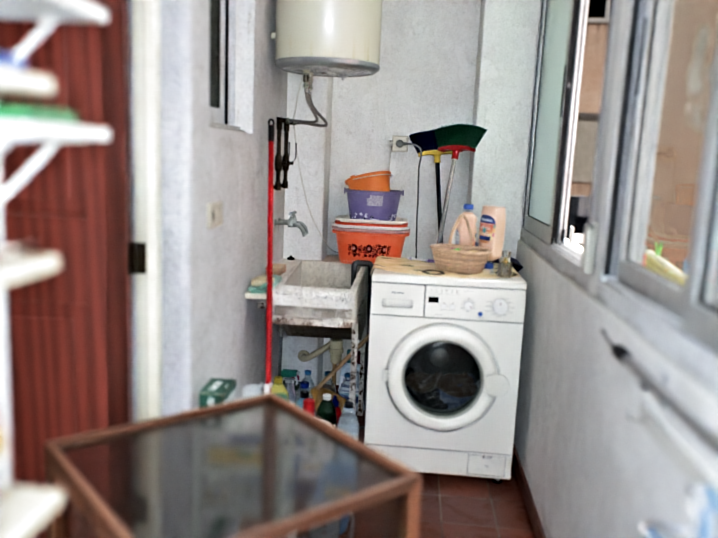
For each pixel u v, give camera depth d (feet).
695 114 4.641
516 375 8.854
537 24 10.188
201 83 6.526
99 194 6.167
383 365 8.985
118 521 3.895
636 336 4.993
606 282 6.065
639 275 5.429
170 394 6.702
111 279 6.289
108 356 6.410
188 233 6.451
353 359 9.263
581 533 6.154
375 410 9.093
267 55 9.253
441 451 9.119
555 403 7.450
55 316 6.409
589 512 5.933
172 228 6.432
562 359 7.232
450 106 11.217
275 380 9.822
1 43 6.013
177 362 6.643
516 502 8.729
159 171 6.282
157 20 6.051
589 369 6.165
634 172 5.762
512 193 10.614
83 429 6.577
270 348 8.487
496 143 10.516
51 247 6.269
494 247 9.367
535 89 10.294
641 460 4.734
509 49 10.283
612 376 5.480
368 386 9.048
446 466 9.146
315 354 11.138
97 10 3.203
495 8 10.209
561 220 8.392
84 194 6.209
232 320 8.172
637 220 5.648
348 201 10.953
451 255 9.048
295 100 10.785
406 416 8.976
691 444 3.944
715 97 4.035
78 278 6.304
